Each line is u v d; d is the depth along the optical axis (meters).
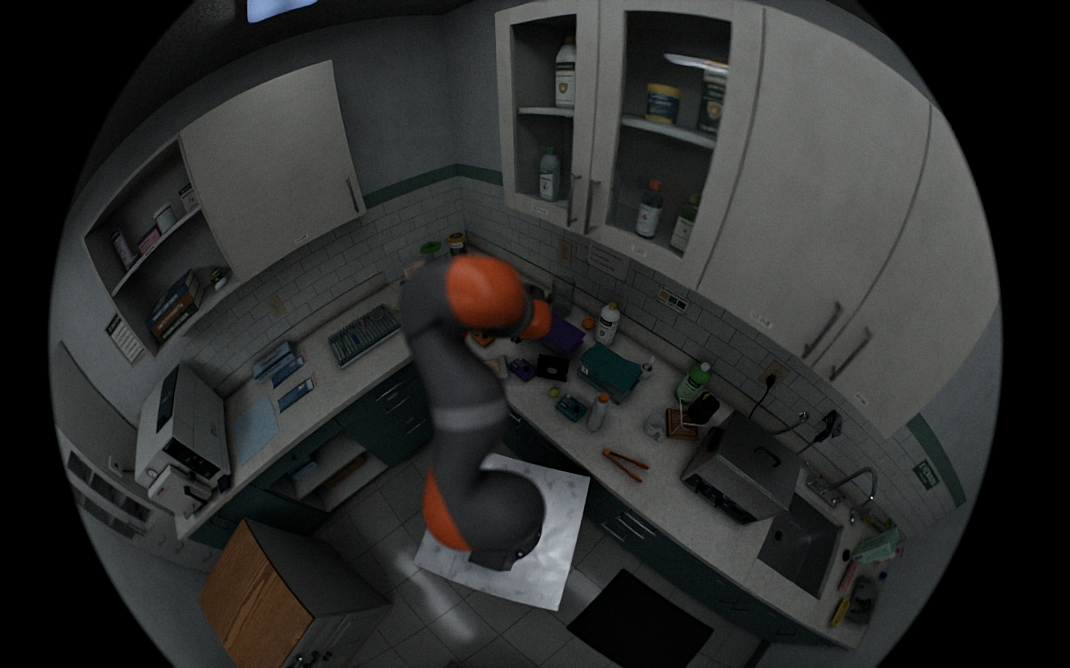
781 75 0.194
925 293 0.140
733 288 0.528
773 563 0.695
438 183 1.468
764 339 0.777
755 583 0.530
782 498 0.523
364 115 0.937
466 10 0.694
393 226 1.427
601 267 1.189
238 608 0.412
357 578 1.143
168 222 0.396
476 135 1.228
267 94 0.424
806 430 0.748
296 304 1.213
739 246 0.468
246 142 0.477
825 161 0.233
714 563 0.622
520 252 1.545
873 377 0.301
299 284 1.176
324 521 1.415
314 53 0.550
